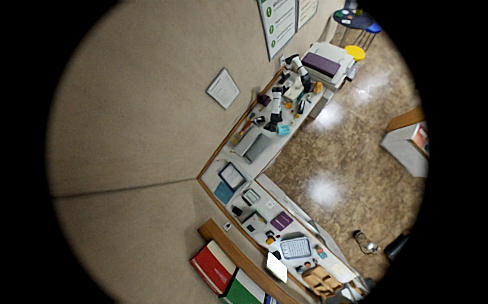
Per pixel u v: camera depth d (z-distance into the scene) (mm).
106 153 397
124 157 502
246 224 1034
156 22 227
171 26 271
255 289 494
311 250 761
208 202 1224
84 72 167
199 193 1252
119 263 283
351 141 1348
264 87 1121
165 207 786
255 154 1161
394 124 891
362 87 1231
